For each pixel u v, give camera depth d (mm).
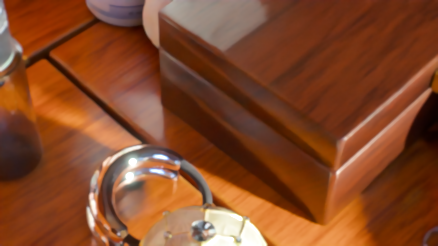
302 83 362
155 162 390
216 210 314
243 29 383
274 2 395
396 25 387
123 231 364
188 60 393
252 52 373
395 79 365
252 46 376
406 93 369
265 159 393
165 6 392
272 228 391
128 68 455
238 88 375
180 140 423
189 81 403
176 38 389
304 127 355
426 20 390
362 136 356
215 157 417
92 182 375
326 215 384
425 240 385
